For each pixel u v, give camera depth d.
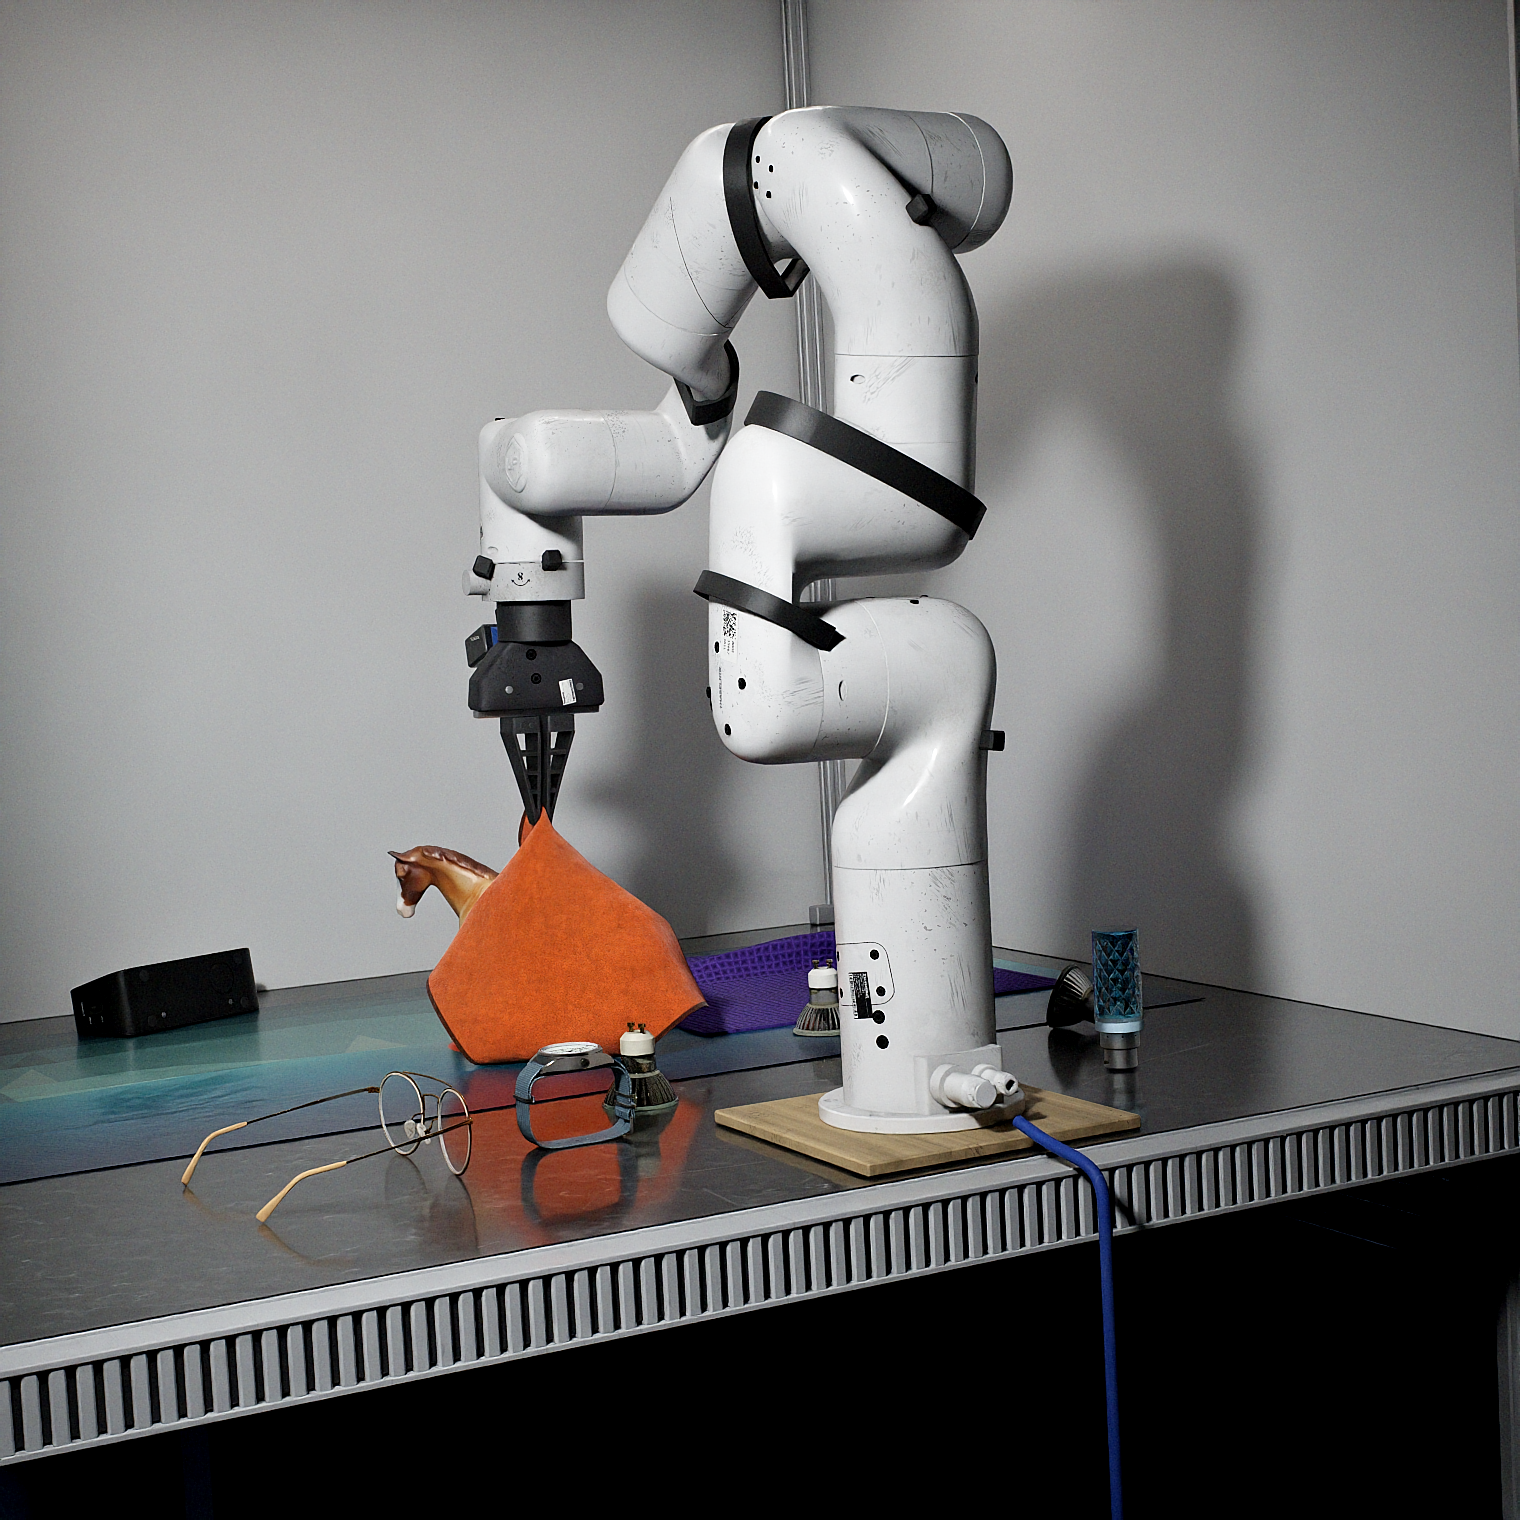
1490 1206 2.464
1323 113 1.770
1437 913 1.730
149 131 2.125
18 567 2.085
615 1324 1.262
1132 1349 3.026
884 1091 1.462
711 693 1.456
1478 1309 2.449
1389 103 1.711
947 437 1.424
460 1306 1.219
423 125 2.242
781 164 1.414
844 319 1.425
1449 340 1.677
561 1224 1.312
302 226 2.192
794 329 2.430
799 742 1.423
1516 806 1.656
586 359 2.326
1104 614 2.049
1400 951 1.766
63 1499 3.379
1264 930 1.898
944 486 1.422
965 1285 3.060
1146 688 2.006
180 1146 1.554
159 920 2.151
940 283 1.405
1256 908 1.904
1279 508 1.845
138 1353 1.143
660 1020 1.762
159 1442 3.352
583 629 2.333
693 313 1.583
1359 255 1.748
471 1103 1.641
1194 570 1.940
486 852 2.294
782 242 1.554
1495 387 1.643
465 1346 1.220
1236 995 1.911
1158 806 2.004
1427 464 1.705
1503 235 1.627
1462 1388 3.519
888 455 1.403
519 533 1.769
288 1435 2.634
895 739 1.450
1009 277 2.133
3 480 2.077
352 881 2.233
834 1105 1.489
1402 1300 3.968
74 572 2.107
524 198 2.291
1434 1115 1.518
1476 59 1.636
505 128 2.280
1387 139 1.715
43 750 2.100
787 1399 2.943
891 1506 2.929
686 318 1.586
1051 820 2.140
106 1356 1.135
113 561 2.123
